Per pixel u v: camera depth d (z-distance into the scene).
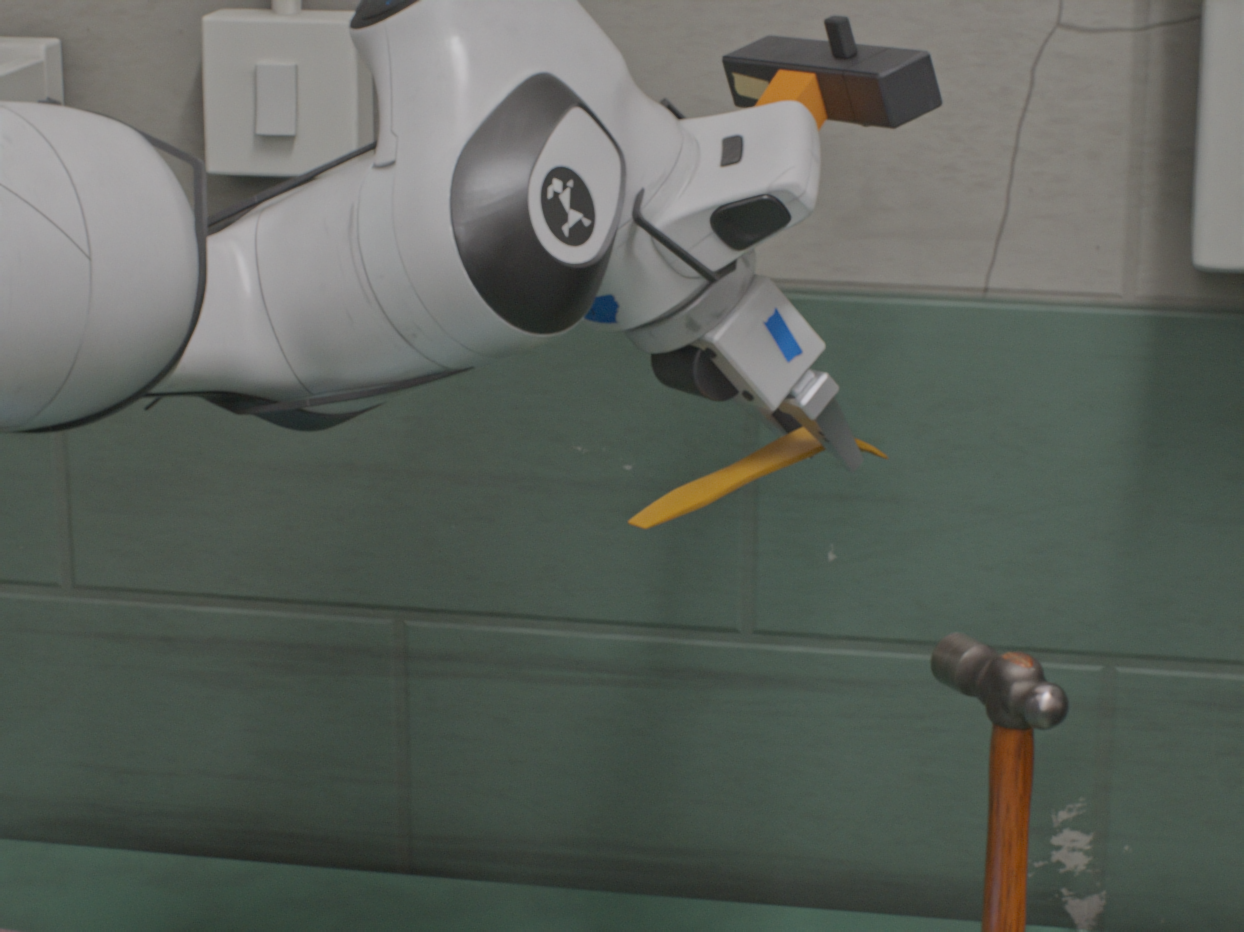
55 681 1.677
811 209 1.189
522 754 1.631
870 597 1.564
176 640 1.654
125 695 1.671
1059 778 1.572
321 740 1.654
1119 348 1.499
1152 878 1.578
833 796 1.601
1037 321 1.504
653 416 1.560
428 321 1.113
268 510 1.620
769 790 1.608
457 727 1.635
